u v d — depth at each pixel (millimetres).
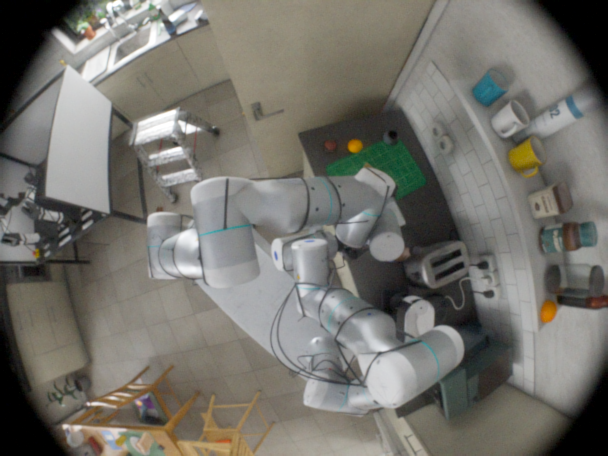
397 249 611
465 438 587
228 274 354
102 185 1164
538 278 423
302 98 1015
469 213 911
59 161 759
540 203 400
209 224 349
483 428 582
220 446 1054
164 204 1964
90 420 1396
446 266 842
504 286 760
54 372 1174
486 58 460
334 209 465
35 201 1205
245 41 565
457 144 824
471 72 555
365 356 352
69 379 1554
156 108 2007
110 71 1168
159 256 508
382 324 389
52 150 704
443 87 732
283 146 1460
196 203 355
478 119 468
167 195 1802
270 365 1828
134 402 1291
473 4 370
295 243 641
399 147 1091
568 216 392
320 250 609
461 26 466
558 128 307
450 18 482
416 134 1099
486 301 910
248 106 936
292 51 683
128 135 2050
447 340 328
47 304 1411
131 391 1306
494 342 765
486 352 738
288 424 1753
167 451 1004
